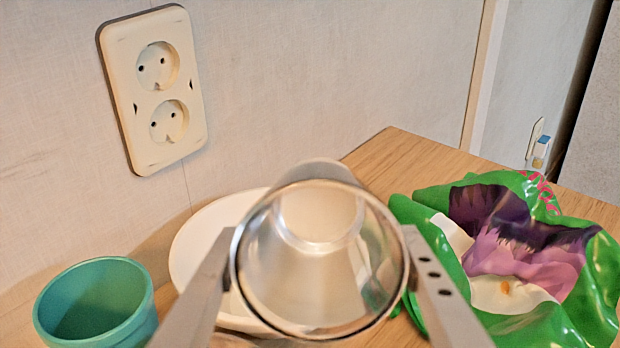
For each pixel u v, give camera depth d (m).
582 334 0.386
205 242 0.429
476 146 0.988
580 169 1.727
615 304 0.381
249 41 0.438
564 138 1.908
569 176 1.765
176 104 0.398
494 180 0.452
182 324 0.106
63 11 0.306
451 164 0.612
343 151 0.633
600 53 1.519
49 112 0.322
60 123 0.330
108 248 0.399
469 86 0.901
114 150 0.371
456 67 0.822
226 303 0.426
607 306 0.386
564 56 1.415
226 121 0.452
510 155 1.325
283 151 0.535
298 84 0.514
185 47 0.376
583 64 1.685
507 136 1.231
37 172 0.330
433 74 0.762
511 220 0.436
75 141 0.344
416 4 0.645
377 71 0.628
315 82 0.535
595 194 1.731
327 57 0.536
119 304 0.367
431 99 0.789
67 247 0.369
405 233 0.154
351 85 0.593
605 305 0.386
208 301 0.116
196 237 0.422
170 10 0.356
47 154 0.331
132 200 0.401
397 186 0.576
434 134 0.851
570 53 1.464
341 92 0.581
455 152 0.635
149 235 0.428
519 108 1.227
